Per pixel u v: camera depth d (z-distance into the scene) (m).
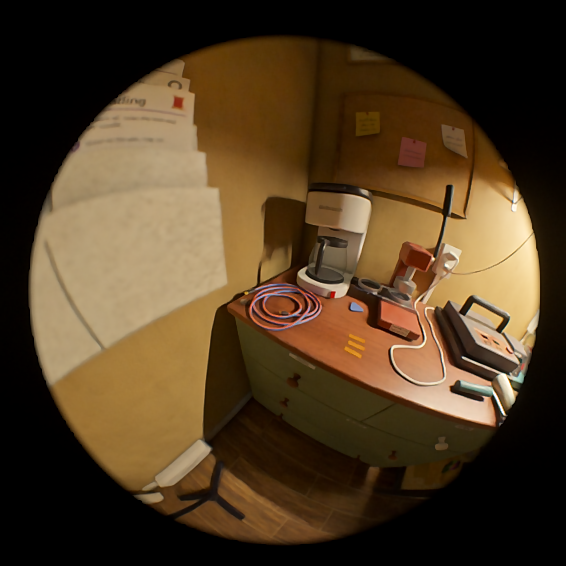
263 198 0.378
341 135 0.364
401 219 0.402
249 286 0.477
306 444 0.591
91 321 0.057
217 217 0.132
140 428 0.211
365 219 0.319
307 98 0.292
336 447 0.474
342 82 0.227
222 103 0.152
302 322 0.322
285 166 0.390
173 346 0.291
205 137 0.177
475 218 0.228
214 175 0.236
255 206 0.367
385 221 0.440
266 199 0.390
